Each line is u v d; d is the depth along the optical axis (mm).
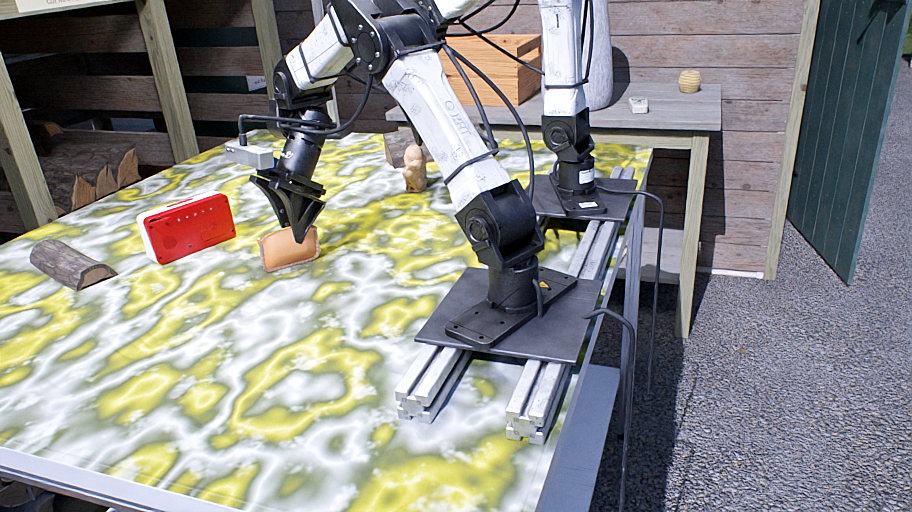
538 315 828
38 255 1154
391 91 831
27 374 861
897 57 2262
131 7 2306
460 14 1179
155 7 1705
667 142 2125
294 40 2974
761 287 2704
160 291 1051
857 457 1834
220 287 1052
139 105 1863
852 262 2607
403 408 730
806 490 1740
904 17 2208
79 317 990
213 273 1099
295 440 718
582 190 1167
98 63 2458
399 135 1565
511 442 696
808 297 2612
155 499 675
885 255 2891
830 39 2759
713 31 2419
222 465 689
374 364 838
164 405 786
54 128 1877
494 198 801
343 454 694
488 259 792
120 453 714
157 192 1487
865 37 2469
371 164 1580
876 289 2637
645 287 2759
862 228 2542
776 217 2634
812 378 2157
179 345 904
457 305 866
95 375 850
